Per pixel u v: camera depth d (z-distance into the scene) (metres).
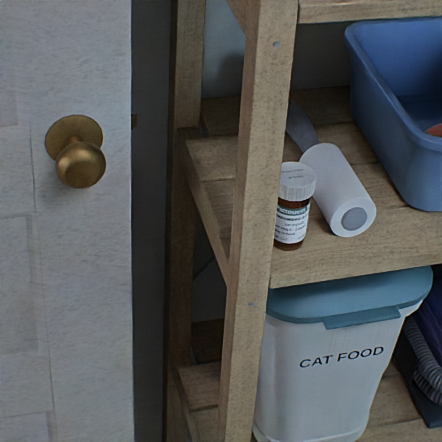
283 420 1.273
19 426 1.354
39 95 1.036
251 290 1.029
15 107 1.046
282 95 0.887
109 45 1.023
